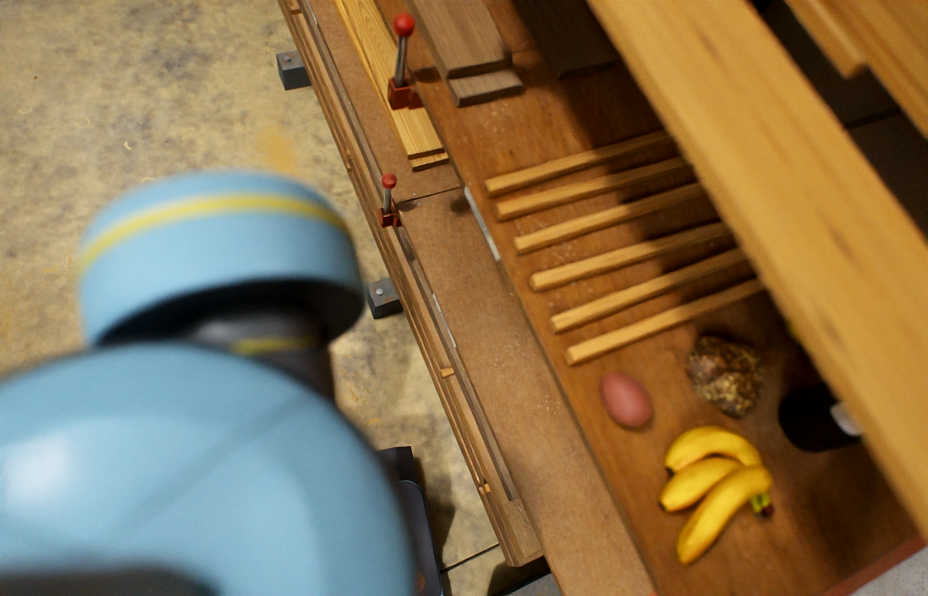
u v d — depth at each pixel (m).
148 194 0.387
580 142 0.974
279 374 0.352
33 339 1.626
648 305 0.874
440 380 1.585
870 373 0.410
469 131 0.941
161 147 1.930
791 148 0.483
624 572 1.106
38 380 0.311
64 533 0.267
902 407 0.404
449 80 0.948
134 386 0.309
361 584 0.295
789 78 0.517
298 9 1.862
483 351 1.229
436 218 1.335
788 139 0.487
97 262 0.385
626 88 1.042
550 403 1.211
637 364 0.832
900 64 0.548
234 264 0.373
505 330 1.257
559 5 1.063
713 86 0.495
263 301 0.416
